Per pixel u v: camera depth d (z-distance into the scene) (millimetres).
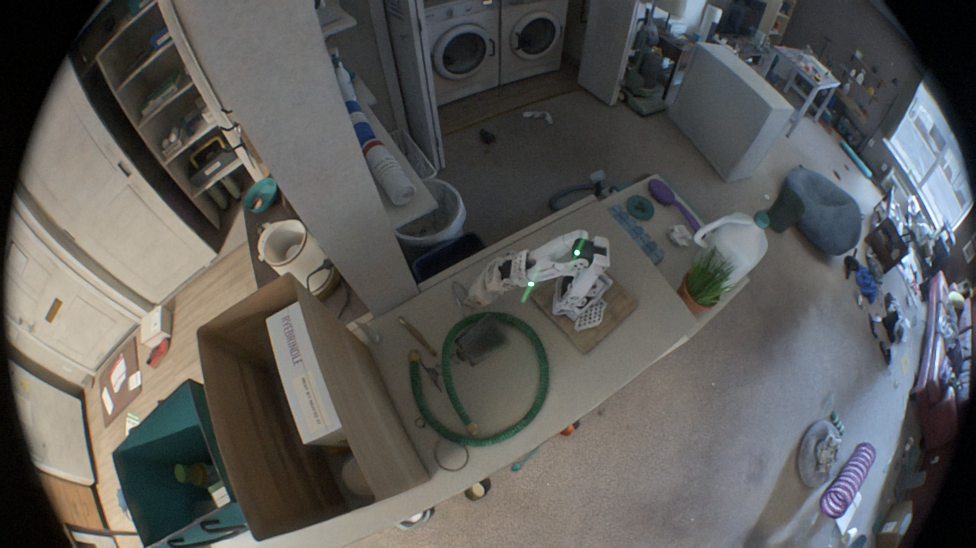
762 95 1503
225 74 212
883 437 1254
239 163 1754
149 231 1359
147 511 318
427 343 714
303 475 501
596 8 1846
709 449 1431
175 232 1520
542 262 558
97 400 1396
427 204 801
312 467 550
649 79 2268
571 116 2368
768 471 1341
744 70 1634
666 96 2444
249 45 206
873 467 1176
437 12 1697
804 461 1253
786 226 1873
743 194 2108
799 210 1815
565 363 710
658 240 951
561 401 678
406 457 542
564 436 1462
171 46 1054
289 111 294
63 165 569
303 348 432
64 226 762
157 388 1513
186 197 1792
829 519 1111
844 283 1810
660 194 982
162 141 1332
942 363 964
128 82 858
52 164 480
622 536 1285
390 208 798
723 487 1339
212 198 2014
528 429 656
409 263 1745
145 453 392
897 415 1294
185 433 457
